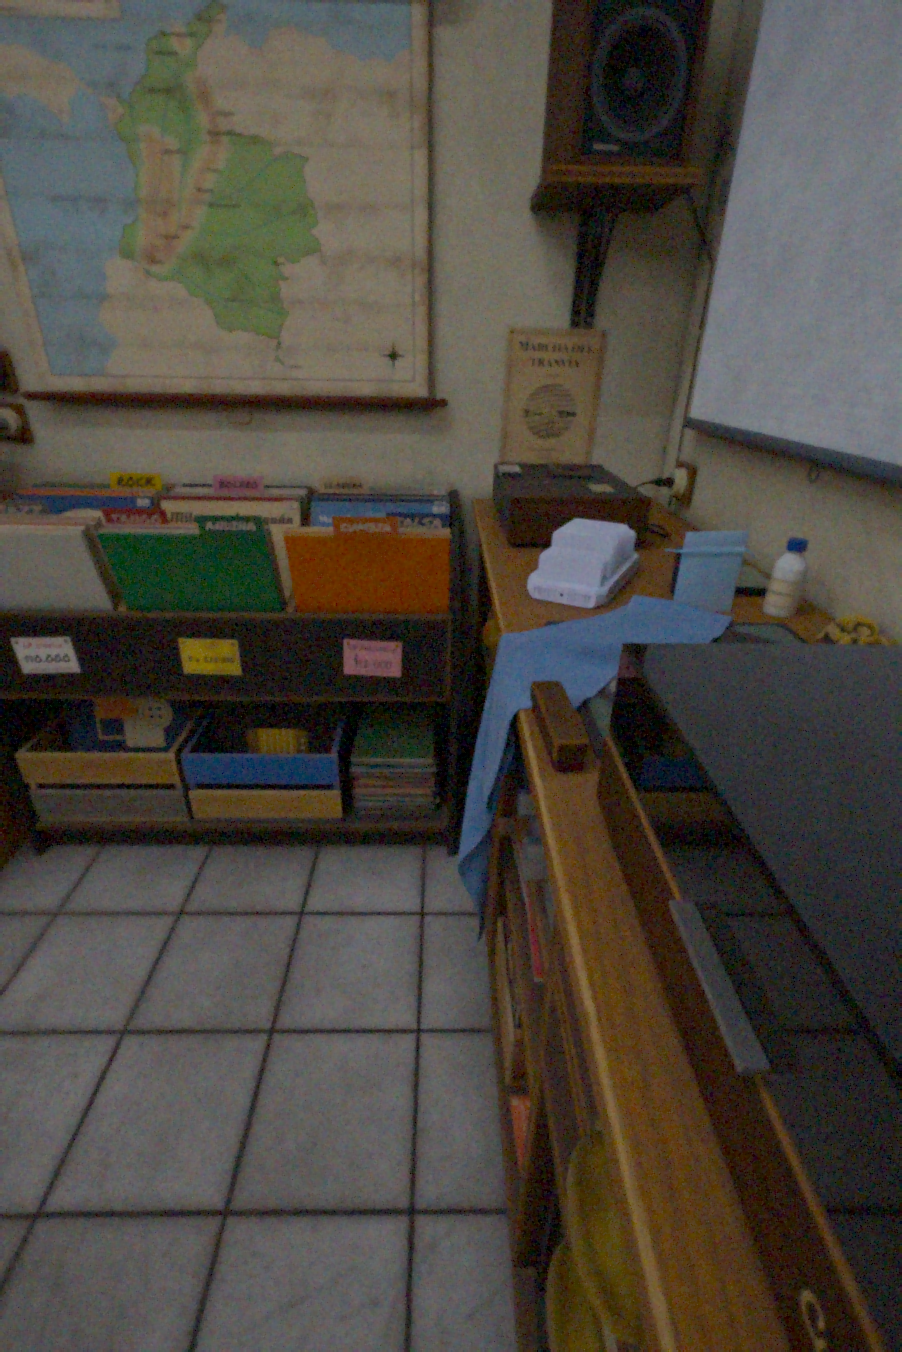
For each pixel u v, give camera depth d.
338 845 1.641
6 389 1.502
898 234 0.751
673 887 0.334
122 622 1.300
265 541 1.193
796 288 0.959
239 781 1.524
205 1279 0.871
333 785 1.707
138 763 1.497
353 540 1.194
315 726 1.643
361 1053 1.153
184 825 1.567
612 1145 0.299
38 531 1.184
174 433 1.565
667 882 0.340
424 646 1.332
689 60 1.092
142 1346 0.813
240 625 1.305
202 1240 0.909
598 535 0.972
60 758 1.487
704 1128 0.298
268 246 1.365
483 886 0.945
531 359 1.493
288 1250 0.900
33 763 1.493
